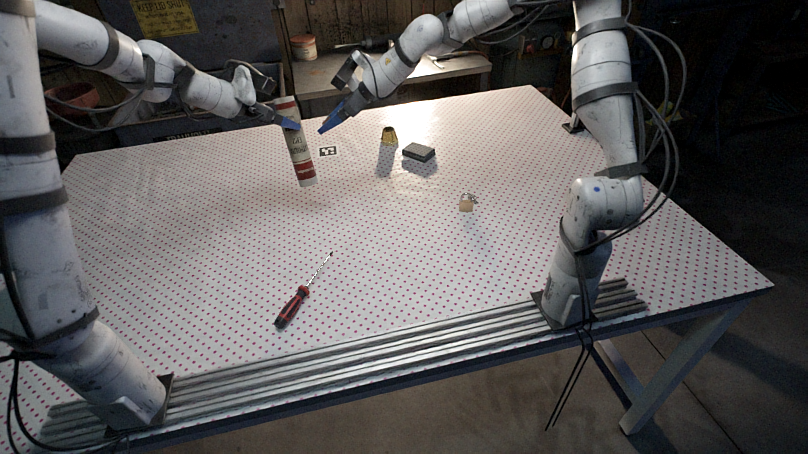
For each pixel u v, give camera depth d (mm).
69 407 771
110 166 1475
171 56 727
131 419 709
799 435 1470
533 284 953
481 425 1561
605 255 710
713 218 2346
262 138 1566
